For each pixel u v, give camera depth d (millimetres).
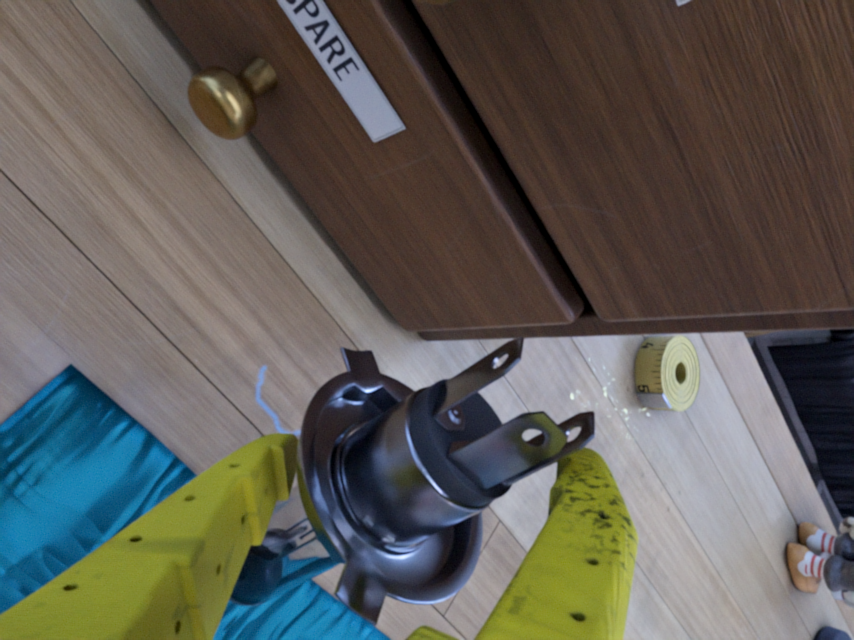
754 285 138
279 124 193
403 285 219
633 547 87
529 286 181
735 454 424
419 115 158
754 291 139
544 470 301
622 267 156
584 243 157
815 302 132
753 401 443
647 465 357
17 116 171
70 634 71
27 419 169
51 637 70
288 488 115
